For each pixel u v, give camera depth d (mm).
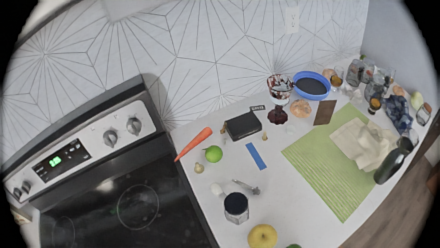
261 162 624
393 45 705
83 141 490
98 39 416
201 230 511
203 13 507
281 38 685
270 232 424
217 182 602
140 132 561
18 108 370
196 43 567
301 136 666
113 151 555
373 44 844
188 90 674
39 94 400
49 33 318
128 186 624
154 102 642
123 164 650
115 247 484
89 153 516
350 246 1071
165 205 570
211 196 574
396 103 647
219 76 691
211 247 476
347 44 876
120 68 506
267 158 631
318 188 535
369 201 470
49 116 461
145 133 571
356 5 697
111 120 501
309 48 782
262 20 600
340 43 846
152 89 606
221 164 640
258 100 805
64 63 399
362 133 610
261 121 732
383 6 630
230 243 478
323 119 658
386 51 774
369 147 579
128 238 505
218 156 612
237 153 659
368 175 521
